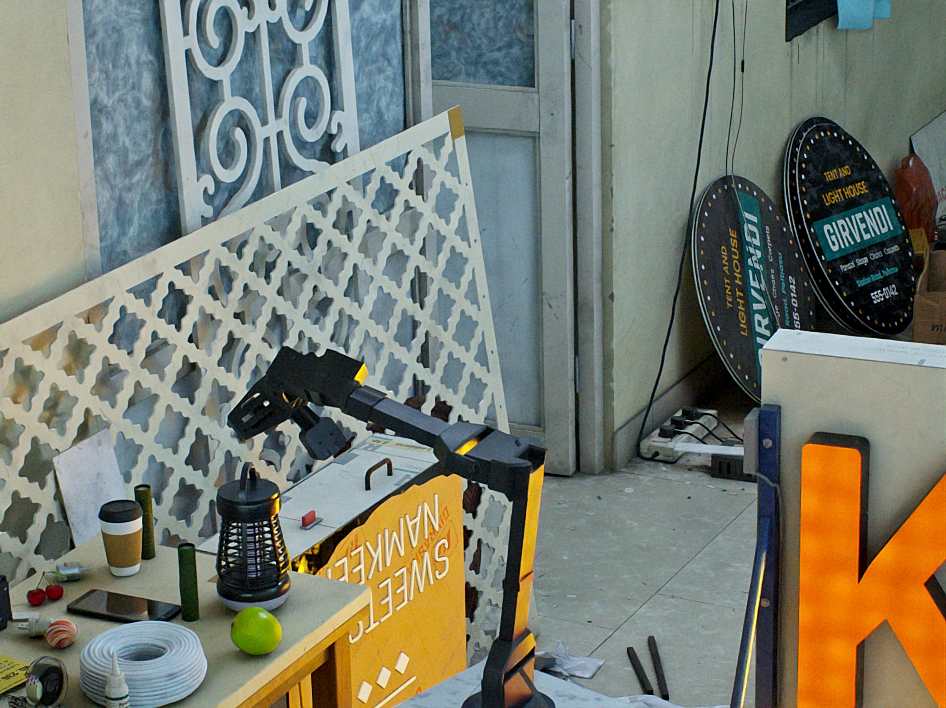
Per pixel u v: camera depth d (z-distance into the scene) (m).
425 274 5.694
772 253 7.166
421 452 4.787
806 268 7.320
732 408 7.067
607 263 6.527
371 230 5.474
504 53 6.369
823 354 4.781
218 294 4.960
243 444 4.931
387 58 5.487
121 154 4.713
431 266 5.468
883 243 7.652
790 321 7.164
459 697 3.893
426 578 4.766
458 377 6.692
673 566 6.170
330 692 4.186
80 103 4.530
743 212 7.061
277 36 5.108
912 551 4.775
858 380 4.773
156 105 4.786
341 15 5.242
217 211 5.008
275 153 5.083
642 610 5.961
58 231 4.525
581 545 6.289
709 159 6.958
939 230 8.407
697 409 6.948
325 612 4.094
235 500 4.027
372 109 5.462
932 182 8.421
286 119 5.105
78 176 4.554
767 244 7.154
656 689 5.612
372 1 5.402
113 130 4.682
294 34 5.100
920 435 4.765
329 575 4.472
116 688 3.736
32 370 4.515
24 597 4.168
